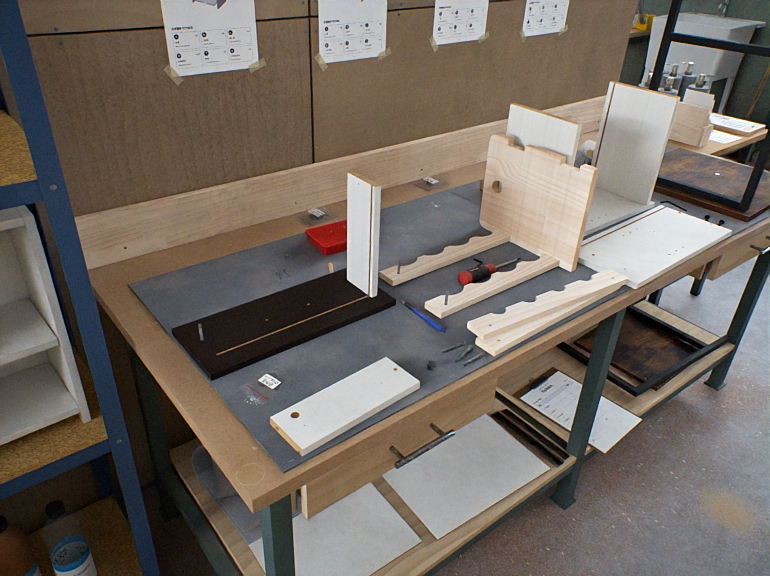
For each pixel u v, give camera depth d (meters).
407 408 1.060
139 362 1.513
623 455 2.075
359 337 1.220
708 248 1.608
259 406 1.046
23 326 1.174
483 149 2.067
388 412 1.045
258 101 1.520
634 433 2.164
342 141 1.730
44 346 1.137
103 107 1.309
